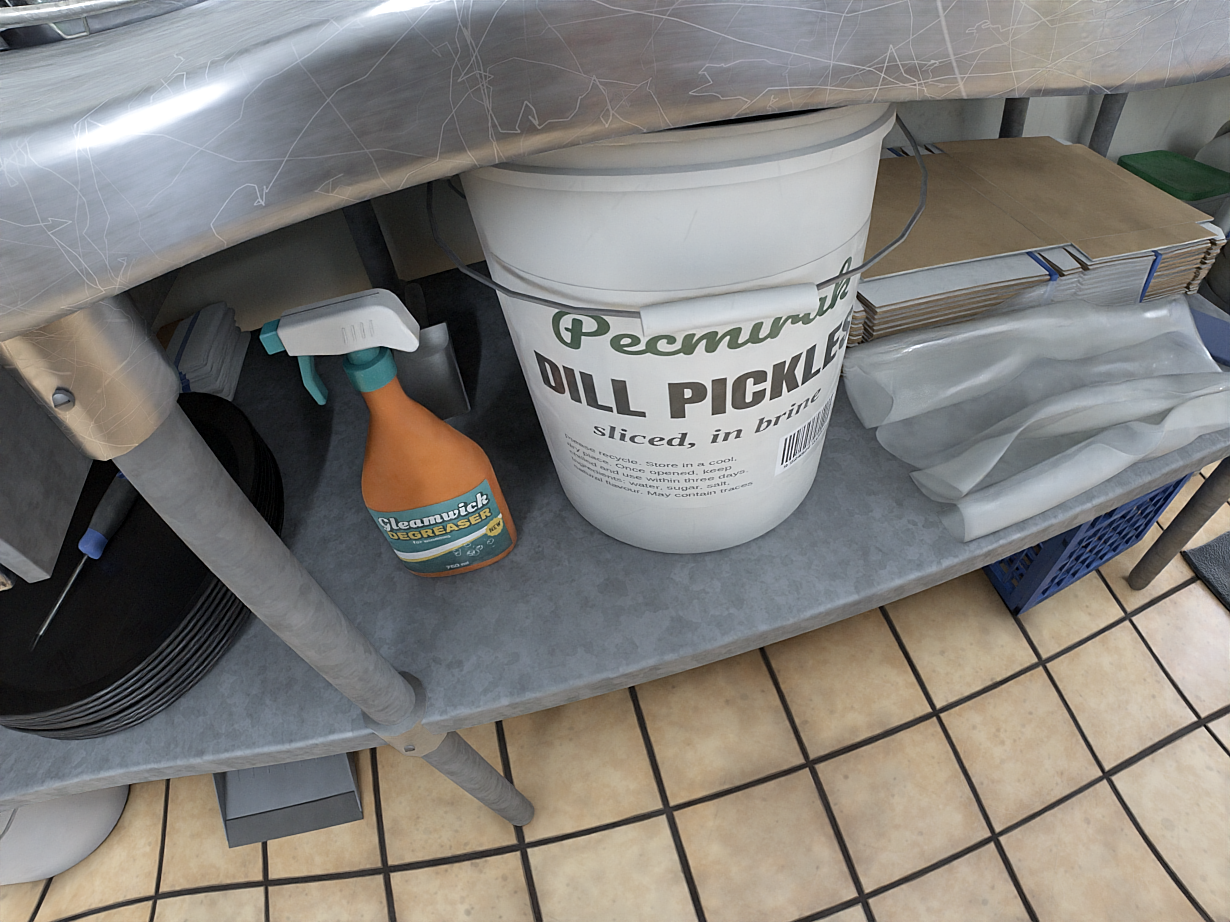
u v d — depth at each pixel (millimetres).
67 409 192
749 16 126
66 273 123
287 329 364
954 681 845
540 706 493
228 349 798
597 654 493
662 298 339
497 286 334
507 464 636
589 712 891
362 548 586
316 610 351
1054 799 701
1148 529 898
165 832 787
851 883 687
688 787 804
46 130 104
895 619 926
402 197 865
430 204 364
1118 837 650
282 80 112
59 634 476
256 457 578
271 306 924
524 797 761
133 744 460
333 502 629
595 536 568
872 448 598
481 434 668
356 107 121
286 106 116
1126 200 718
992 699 816
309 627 349
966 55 141
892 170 791
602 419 431
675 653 487
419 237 918
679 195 291
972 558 510
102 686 424
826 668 892
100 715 428
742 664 913
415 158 134
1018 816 698
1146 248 636
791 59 136
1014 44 140
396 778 844
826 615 503
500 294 422
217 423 643
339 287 938
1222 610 822
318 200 134
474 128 133
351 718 473
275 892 728
